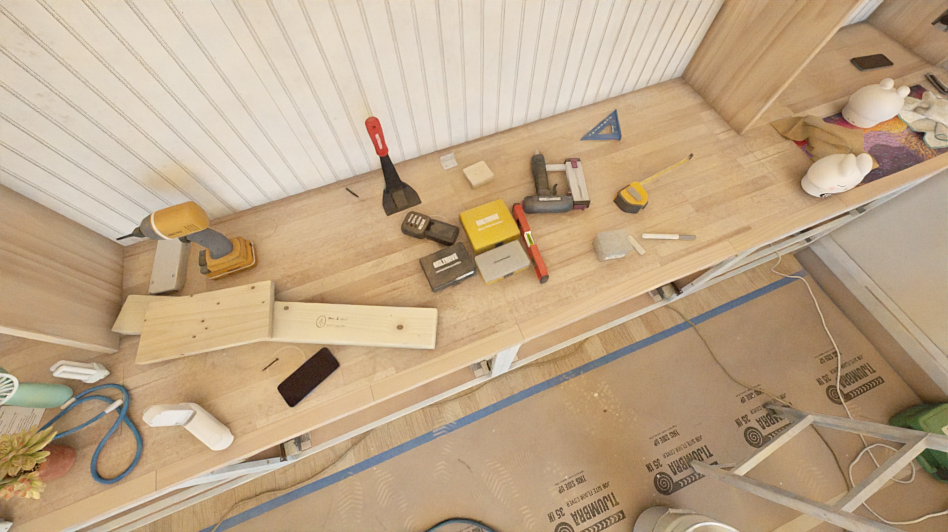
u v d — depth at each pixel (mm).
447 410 1599
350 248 940
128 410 769
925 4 1210
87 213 829
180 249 908
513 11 800
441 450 1529
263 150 861
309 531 1408
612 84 1136
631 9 915
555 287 886
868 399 1603
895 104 1024
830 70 1234
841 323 1758
